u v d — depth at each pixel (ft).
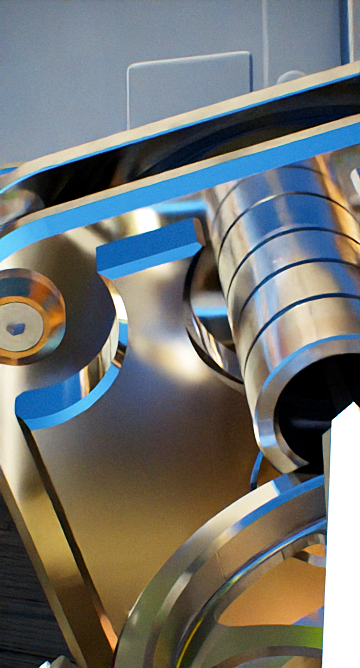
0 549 1.414
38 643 1.396
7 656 1.411
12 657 1.408
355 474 0.429
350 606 0.339
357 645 0.314
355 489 0.416
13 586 1.408
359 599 0.338
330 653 0.323
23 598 1.403
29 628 1.400
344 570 0.364
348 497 0.415
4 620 1.412
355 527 0.386
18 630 1.405
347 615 0.335
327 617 0.344
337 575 0.365
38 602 1.396
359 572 0.354
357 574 0.354
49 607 1.391
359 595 0.340
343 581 0.357
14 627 1.407
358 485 0.417
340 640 0.325
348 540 0.382
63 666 0.532
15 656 1.407
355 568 0.359
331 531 0.400
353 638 0.320
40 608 1.395
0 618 1.414
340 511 0.410
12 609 1.408
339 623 0.335
